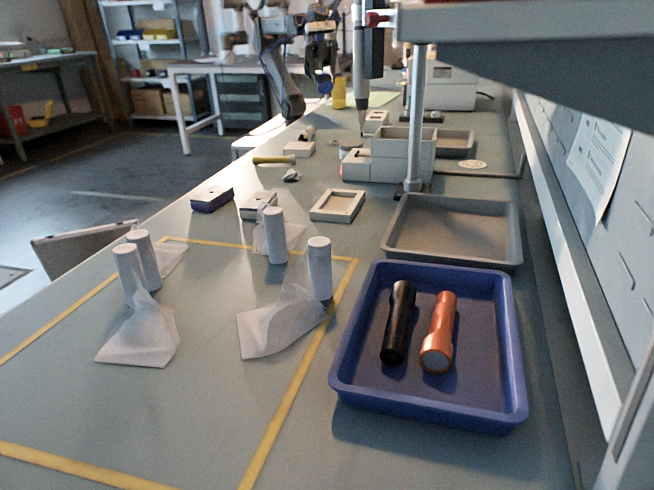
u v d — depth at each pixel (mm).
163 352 530
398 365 490
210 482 383
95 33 4953
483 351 504
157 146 4268
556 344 521
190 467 397
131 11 4870
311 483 379
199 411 450
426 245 726
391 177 981
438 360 471
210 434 426
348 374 474
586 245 516
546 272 655
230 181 1042
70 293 650
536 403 443
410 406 416
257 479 384
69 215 2885
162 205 2976
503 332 510
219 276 675
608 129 476
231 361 512
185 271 691
